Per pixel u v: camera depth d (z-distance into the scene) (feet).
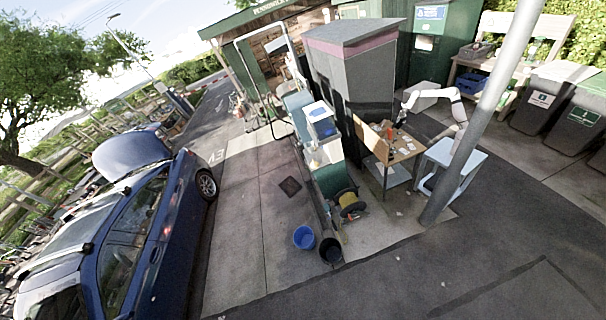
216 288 7.246
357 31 5.385
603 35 5.560
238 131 17.624
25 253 14.335
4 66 18.212
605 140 6.056
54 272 4.696
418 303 5.056
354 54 5.291
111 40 23.424
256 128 16.820
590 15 5.947
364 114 6.980
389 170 7.523
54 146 53.991
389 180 7.223
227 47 17.235
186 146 19.197
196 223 8.768
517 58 2.173
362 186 8.657
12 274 12.588
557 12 7.566
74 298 6.374
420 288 5.292
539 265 4.645
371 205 7.810
